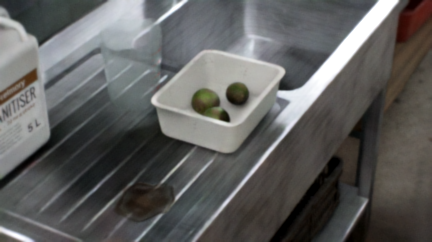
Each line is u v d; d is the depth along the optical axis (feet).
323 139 5.965
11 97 4.617
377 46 6.570
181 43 6.772
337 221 7.753
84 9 6.072
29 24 5.568
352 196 8.053
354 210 7.882
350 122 6.480
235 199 4.701
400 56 9.894
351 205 7.942
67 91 5.591
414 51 9.992
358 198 8.028
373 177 7.941
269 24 7.578
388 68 7.077
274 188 5.308
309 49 7.485
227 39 7.488
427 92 10.838
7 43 4.594
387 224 8.710
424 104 10.603
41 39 5.725
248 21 7.640
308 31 7.412
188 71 5.355
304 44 7.492
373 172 7.884
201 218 4.486
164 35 6.508
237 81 5.529
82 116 5.342
